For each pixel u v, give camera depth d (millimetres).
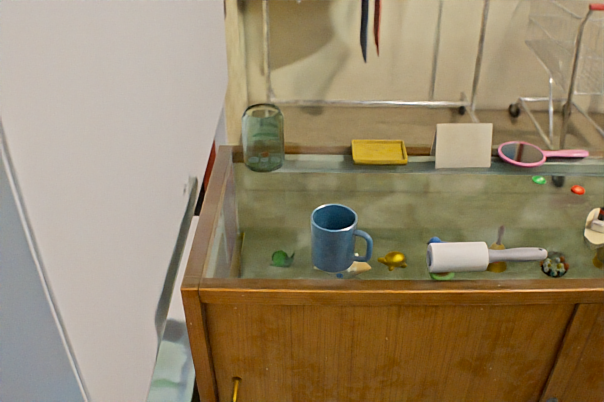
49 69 639
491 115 3765
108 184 852
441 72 3709
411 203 2958
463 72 3705
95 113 793
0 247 612
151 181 1096
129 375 939
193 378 1784
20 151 575
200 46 1579
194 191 1520
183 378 1783
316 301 1073
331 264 1070
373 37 3385
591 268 2544
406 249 2665
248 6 3495
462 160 1378
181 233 1362
